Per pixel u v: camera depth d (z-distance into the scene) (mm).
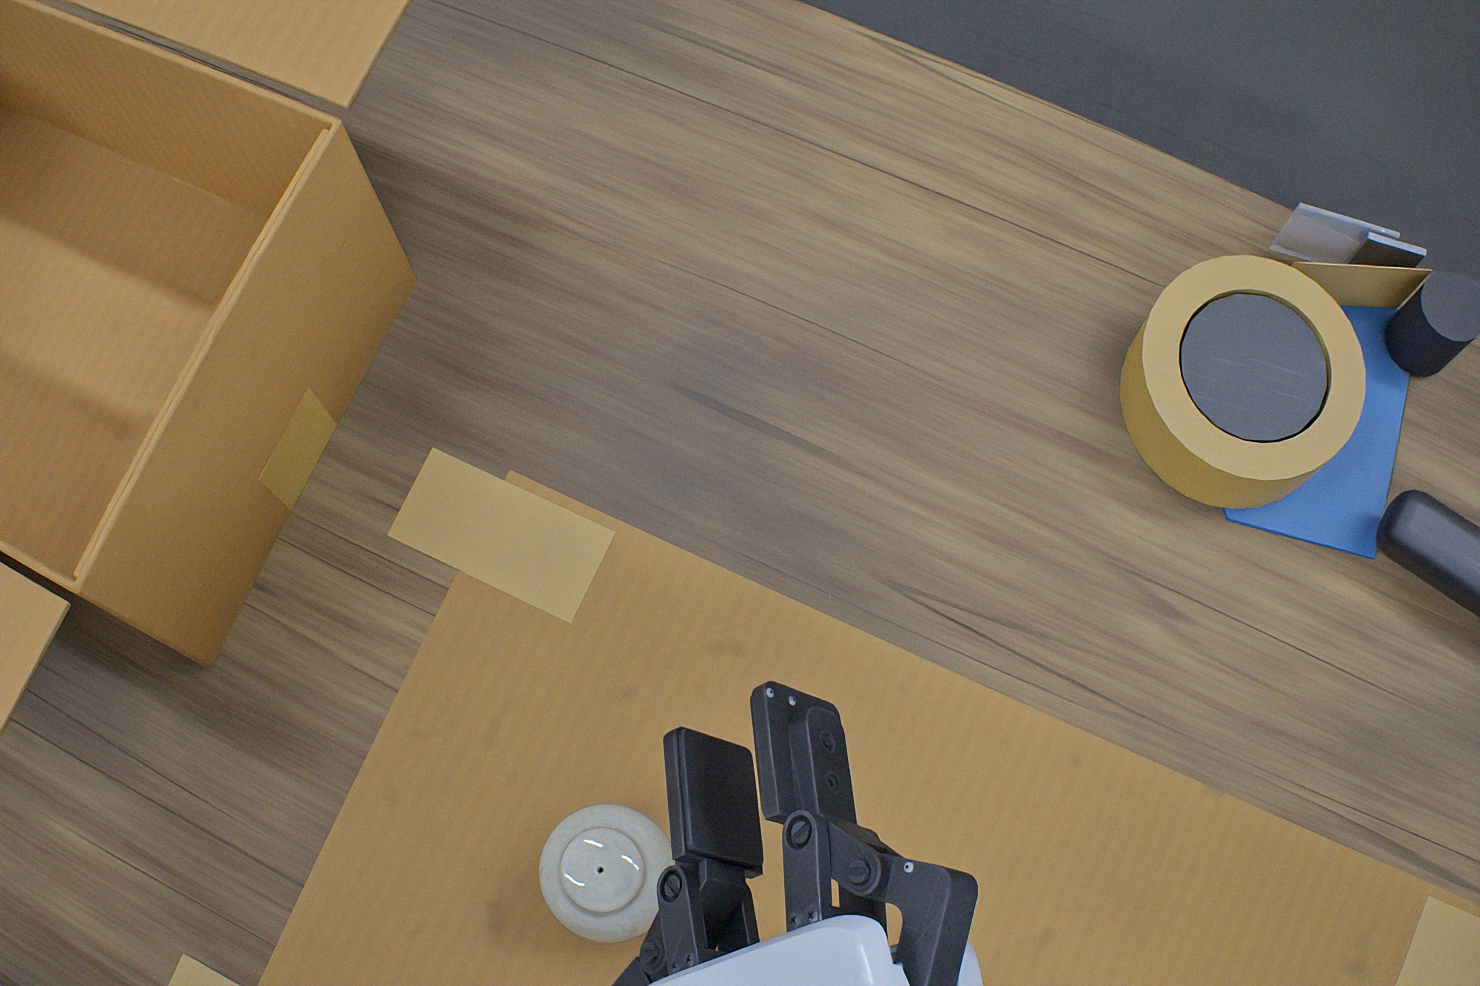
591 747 703
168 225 772
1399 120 1765
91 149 785
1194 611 722
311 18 620
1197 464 696
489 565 726
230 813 694
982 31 1789
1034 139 790
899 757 703
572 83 798
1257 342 706
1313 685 713
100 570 570
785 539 731
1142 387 705
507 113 793
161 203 775
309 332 670
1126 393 734
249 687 711
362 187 659
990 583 726
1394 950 677
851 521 734
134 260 767
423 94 796
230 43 619
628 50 803
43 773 698
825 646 716
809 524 733
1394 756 703
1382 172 1745
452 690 710
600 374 753
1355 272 722
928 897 373
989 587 725
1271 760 703
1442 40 1799
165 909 681
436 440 744
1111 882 687
